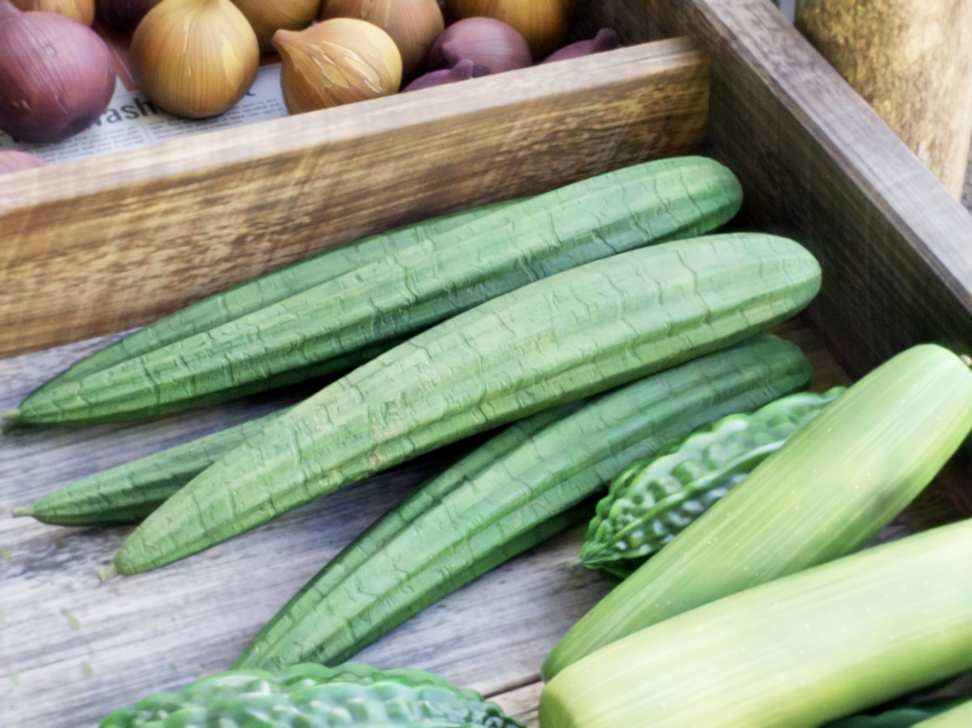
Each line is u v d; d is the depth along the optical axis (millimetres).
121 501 869
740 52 985
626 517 855
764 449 870
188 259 950
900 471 822
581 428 893
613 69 1000
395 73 1034
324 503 908
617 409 901
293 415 857
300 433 848
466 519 861
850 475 817
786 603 776
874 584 783
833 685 770
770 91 972
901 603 780
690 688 753
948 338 911
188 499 832
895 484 822
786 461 826
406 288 913
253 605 868
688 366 920
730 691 756
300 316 904
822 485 817
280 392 948
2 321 926
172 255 945
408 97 968
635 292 886
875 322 964
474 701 801
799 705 767
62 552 874
